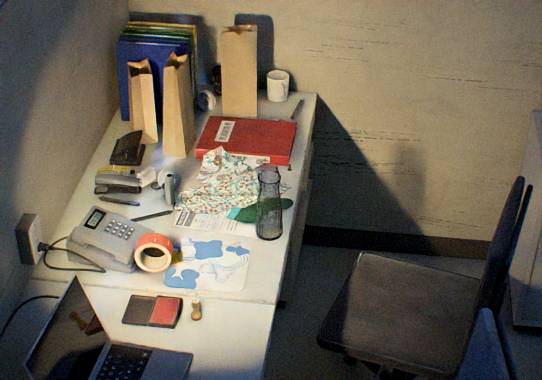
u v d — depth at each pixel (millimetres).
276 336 3480
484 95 3432
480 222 3754
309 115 3376
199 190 2962
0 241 2392
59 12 2684
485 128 3509
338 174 3711
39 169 2642
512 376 2133
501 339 2237
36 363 2088
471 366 2291
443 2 3248
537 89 3388
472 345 2309
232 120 3293
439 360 2750
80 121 2979
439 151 3592
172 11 3402
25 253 2530
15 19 2359
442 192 3696
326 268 3804
